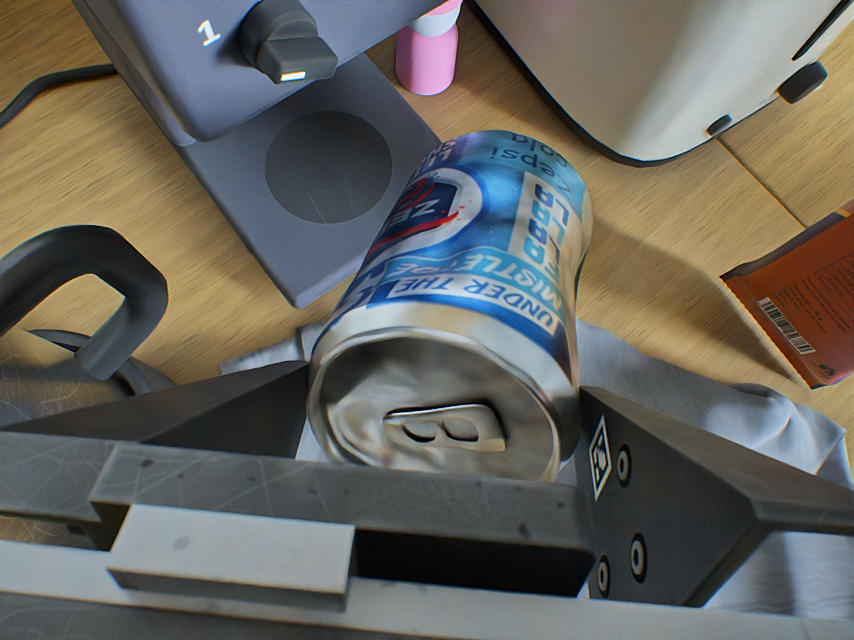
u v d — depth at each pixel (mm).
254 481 64
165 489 63
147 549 58
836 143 371
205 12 158
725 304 338
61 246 168
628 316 332
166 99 183
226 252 329
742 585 295
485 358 128
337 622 59
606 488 129
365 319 137
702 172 360
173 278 323
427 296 134
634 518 110
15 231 325
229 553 58
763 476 82
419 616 60
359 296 148
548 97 352
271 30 166
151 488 63
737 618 61
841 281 247
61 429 75
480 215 166
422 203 179
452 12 306
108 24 190
